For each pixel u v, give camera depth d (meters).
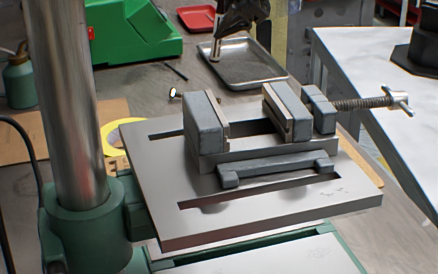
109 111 1.072
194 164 0.557
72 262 0.542
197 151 0.531
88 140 0.484
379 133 1.118
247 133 0.594
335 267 0.697
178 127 0.612
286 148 0.550
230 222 0.488
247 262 0.704
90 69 0.459
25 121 1.049
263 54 1.258
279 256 0.713
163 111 1.079
